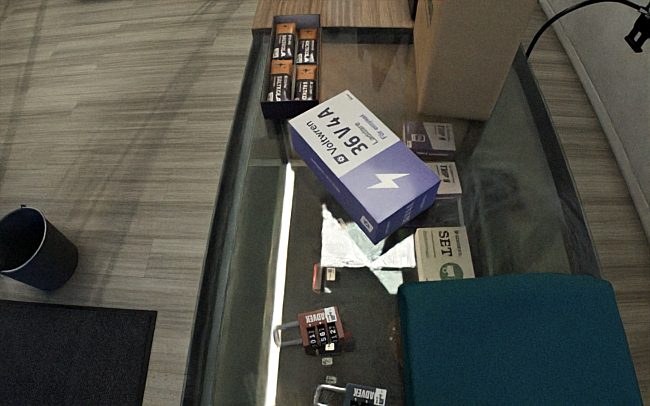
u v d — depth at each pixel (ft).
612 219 5.283
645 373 4.126
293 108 2.310
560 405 1.454
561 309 1.606
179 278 5.023
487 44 1.858
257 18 2.970
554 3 7.666
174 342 4.574
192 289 4.941
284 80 2.384
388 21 2.899
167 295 4.899
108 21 8.343
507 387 1.512
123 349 4.494
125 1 8.777
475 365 1.538
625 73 5.575
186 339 4.595
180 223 5.462
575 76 6.923
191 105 6.698
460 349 1.549
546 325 1.606
